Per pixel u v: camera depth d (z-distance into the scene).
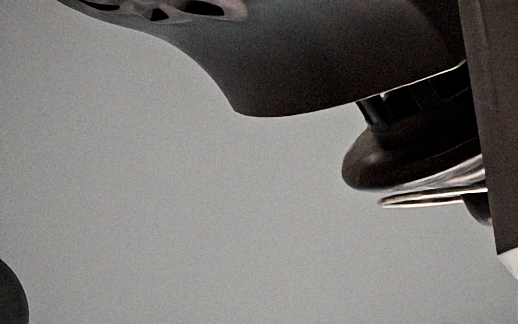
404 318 1.209
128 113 1.165
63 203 1.200
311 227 1.186
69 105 1.168
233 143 1.166
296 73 0.174
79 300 1.232
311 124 1.154
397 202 0.196
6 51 1.156
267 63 0.179
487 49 0.083
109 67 1.153
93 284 1.225
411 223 1.177
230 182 1.179
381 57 0.162
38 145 1.183
